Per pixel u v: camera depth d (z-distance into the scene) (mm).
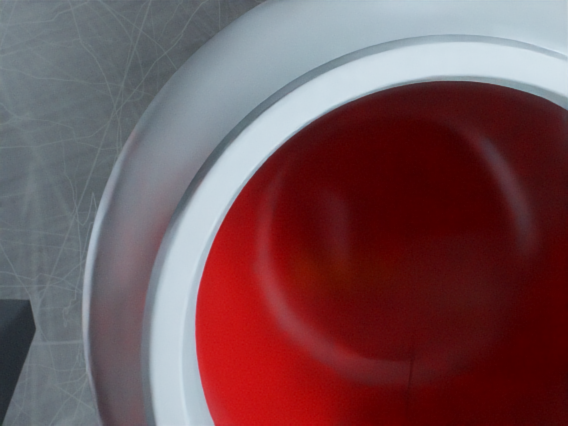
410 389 178
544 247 179
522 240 179
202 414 117
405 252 178
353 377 178
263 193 177
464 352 178
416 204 178
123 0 277
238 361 177
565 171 179
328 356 178
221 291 177
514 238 179
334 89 109
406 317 178
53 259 277
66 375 277
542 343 179
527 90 116
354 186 178
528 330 179
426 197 178
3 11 277
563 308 179
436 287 178
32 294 276
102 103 277
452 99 178
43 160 277
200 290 177
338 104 109
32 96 277
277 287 177
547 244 179
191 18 278
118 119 277
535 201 179
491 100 179
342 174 178
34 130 277
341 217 178
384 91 178
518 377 179
